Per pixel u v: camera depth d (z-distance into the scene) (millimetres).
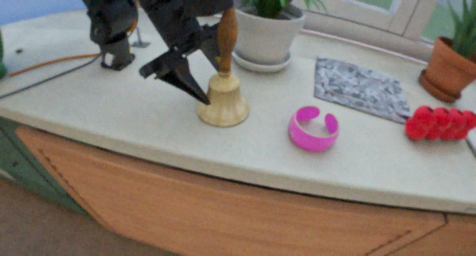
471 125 323
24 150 836
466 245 409
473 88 535
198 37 306
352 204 353
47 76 399
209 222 483
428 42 567
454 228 337
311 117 363
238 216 430
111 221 703
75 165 433
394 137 356
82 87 381
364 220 352
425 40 566
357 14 558
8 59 441
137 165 375
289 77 445
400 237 394
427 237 378
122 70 423
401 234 384
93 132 316
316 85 431
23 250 767
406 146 343
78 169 454
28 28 567
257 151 316
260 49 406
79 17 616
